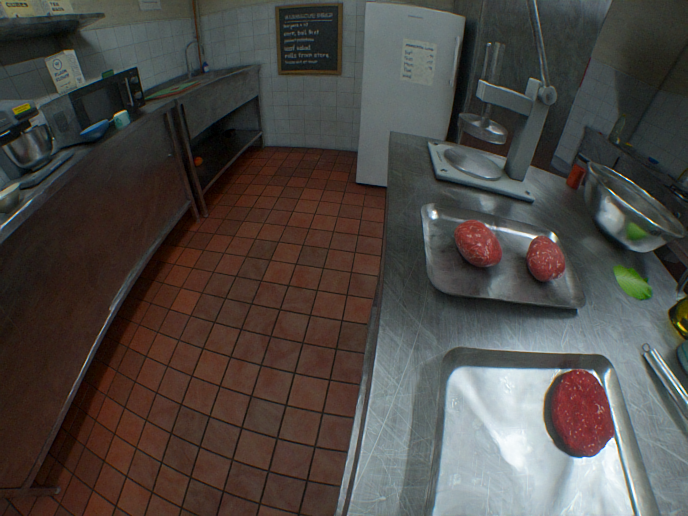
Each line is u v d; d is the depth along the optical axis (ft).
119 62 3.608
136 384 3.335
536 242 1.030
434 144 1.858
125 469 2.381
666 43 2.711
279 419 3.244
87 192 2.735
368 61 4.428
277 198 6.496
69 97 2.221
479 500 0.488
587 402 0.588
